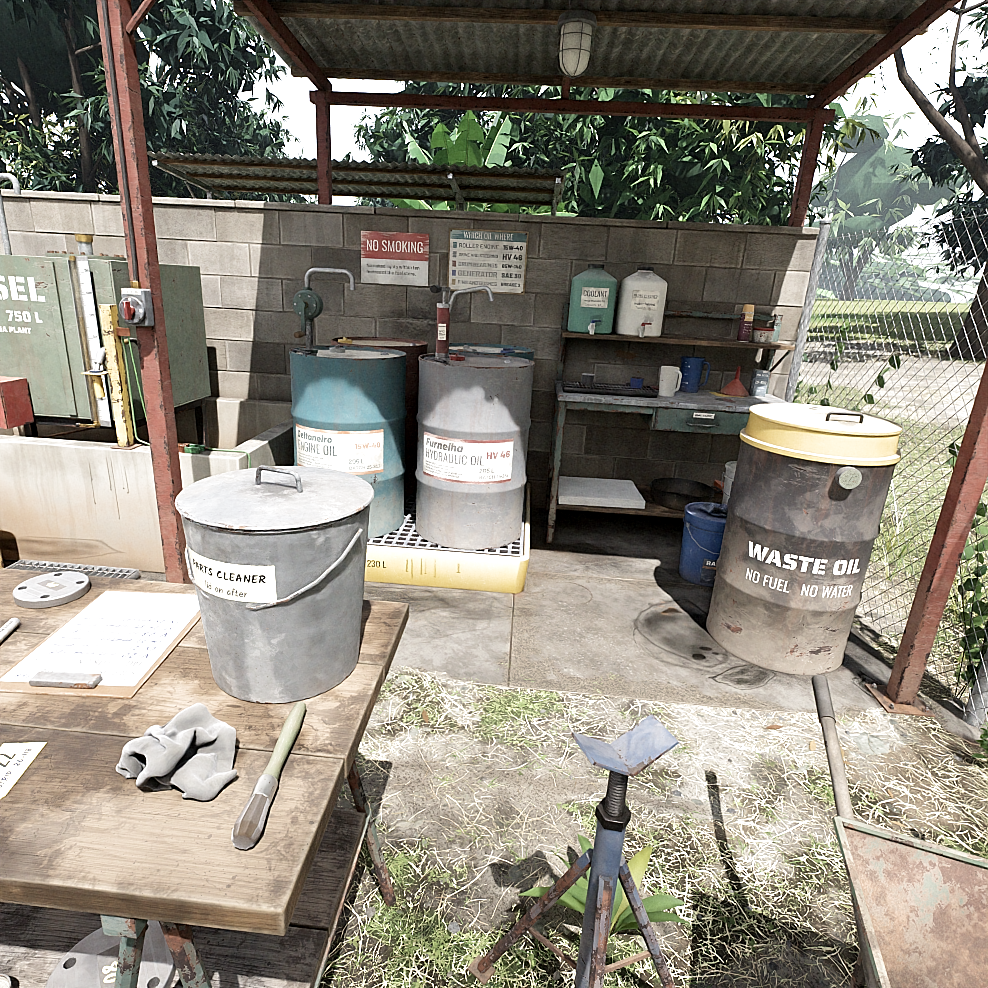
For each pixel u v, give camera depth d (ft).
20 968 3.395
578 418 13.231
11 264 9.632
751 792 6.233
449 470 9.561
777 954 4.702
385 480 9.995
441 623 8.984
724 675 8.112
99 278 9.590
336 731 2.980
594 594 10.087
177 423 13.608
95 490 9.637
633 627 9.156
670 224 11.872
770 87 11.308
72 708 3.038
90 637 3.593
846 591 7.906
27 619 3.770
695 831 5.735
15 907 3.713
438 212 12.137
